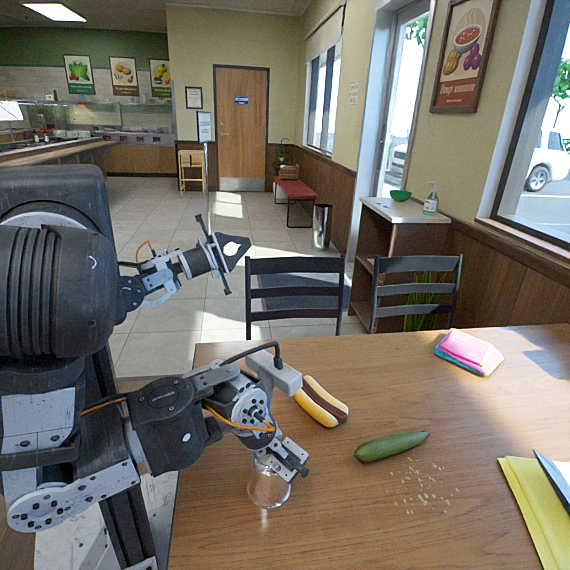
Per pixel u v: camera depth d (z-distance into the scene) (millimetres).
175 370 1967
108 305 259
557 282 1264
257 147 6330
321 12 4343
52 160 4520
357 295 2553
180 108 5868
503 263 1522
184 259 689
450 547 516
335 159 3941
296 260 1330
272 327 2423
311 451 660
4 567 1047
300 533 526
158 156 7480
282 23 5579
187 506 553
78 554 700
